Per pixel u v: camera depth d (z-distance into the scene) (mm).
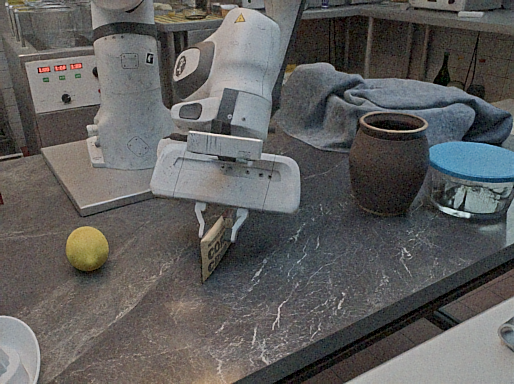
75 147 1001
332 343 530
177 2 2808
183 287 598
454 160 744
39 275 626
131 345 510
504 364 359
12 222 754
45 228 736
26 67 1926
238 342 511
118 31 819
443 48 2971
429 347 376
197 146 578
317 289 590
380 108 933
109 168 898
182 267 637
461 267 626
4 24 2438
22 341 499
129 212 777
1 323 506
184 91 697
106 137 878
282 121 1098
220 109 613
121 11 764
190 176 631
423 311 634
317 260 646
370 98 995
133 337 521
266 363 484
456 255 651
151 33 836
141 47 821
